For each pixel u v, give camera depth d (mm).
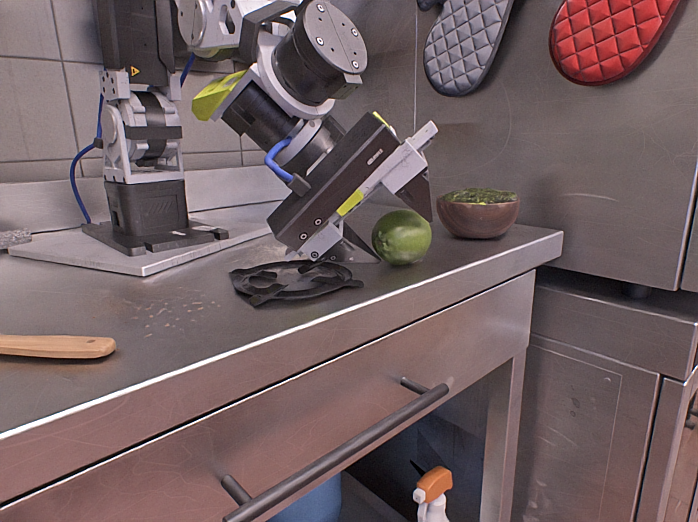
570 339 708
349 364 408
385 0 838
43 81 698
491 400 745
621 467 689
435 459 984
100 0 504
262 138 400
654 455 652
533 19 653
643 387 643
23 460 240
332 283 445
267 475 367
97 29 719
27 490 244
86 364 300
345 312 384
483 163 758
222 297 417
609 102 603
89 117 748
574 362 709
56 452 250
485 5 667
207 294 426
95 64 741
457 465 939
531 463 805
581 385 708
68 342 309
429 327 483
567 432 742
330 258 478
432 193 849
